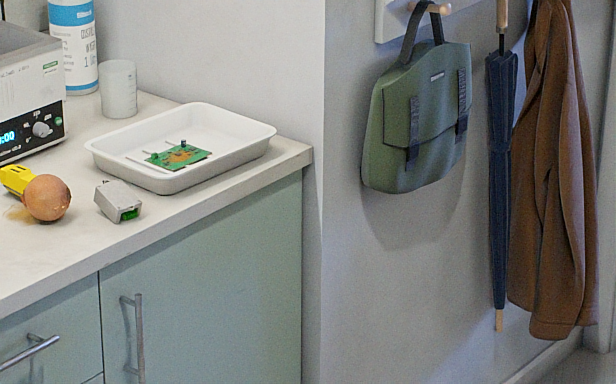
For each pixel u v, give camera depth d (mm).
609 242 3585
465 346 3259
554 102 3030
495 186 3050
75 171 2509
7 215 2351
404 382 3081
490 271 3256
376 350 2952
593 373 3627
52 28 2783
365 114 2685
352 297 2824
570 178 3019
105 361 2359
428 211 2966
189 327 2510
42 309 2210
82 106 2780
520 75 3117
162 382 2492
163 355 2474
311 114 2597
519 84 3125
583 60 3335
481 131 3049
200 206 2410
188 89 2776
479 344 3312
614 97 3442
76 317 2275
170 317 2460
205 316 2537
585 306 3203
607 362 3675
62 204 2305
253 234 2583
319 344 2781
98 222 2332
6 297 2115
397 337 3006
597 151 3529
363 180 2698
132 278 2355
